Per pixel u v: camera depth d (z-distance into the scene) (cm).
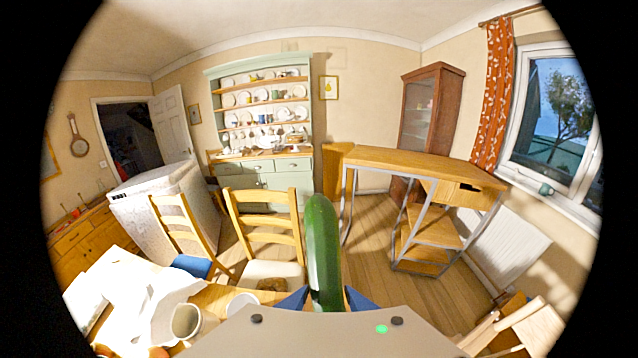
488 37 37.6
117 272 20.6
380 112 166.0
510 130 57.7
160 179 65.3
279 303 8.1
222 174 146.7
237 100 143.4
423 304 70.3
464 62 74.1
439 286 79.0
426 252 88.9
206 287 31.1
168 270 31.8
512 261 44.1
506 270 46.6
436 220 92.7
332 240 15.2
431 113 105.4
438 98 93.5
